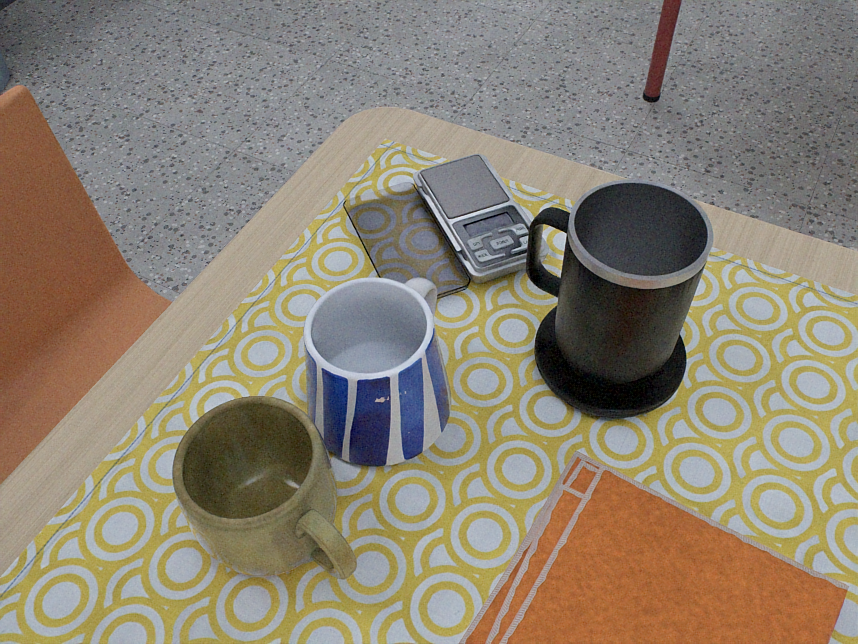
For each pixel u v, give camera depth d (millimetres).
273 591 497
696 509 523
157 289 1602
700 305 629
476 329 619
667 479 537
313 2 2248
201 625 485
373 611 488
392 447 528
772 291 635
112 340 1001
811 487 531
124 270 1035
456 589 495
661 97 1943
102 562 511
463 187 691
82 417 580
